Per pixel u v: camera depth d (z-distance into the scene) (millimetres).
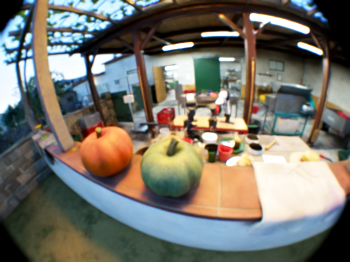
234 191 329
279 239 335
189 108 933
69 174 817
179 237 603
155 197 359
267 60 3990
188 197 345
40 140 996
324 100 937
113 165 390
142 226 722
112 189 403
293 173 293
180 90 2711
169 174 288
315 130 1253
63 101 8228
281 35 1598
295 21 646
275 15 793
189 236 530
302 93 1386
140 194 374
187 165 303
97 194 681
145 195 369
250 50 1286
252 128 1790
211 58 4986
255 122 2369
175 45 4027
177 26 2239
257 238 362
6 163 744
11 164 856
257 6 849
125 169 501
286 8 523
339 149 844
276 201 232
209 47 4796
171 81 11145
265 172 352
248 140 927
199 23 2066
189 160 312
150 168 312
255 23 1570
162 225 533
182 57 5477
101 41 1950
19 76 863
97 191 632
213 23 2020
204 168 456
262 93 4855
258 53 4027
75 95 9429
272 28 1531
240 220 249
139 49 1840
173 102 6002
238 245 472
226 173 409
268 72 4176
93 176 463
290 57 3299
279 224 186
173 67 10082
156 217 482
